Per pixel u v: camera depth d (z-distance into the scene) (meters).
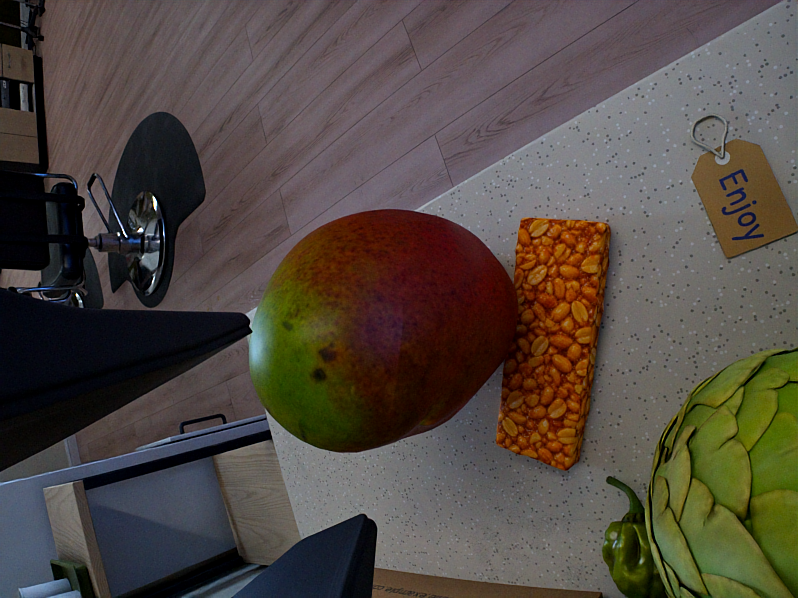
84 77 3.442
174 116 2.357
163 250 2.431
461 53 1.246
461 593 0.265
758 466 0.103
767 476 0.100
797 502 0.093
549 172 0.234
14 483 0.978
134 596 1.230
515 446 0.240
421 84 1.339
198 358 0.050
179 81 2.317
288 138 1.742
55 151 4.086
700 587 0.111
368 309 0.166
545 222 0.224
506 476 0.260
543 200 0.238
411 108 1.368
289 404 0.164
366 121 1.485
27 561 0.943
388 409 0.163
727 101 0.180
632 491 0.207
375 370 0.161
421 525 0.302
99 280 3.269
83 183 3.474
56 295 2.331
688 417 0.139
